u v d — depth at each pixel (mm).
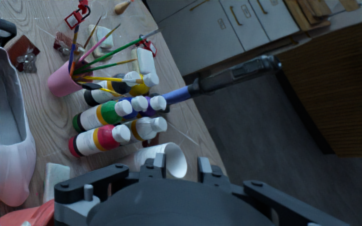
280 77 3658
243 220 94
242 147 2710
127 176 201
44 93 780
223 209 97
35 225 449
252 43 2062
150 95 977
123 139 648
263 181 2686
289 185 2890
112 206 111
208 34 2251
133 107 729
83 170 763
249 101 3098
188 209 93
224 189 159
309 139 3499
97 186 183
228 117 2768
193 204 96
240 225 90
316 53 3386
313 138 3550
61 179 698
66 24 919
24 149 619
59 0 939
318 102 3445
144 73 988
